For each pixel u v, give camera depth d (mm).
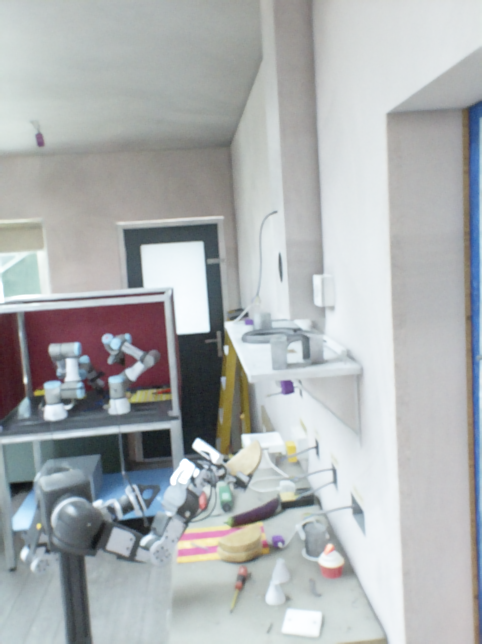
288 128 1675
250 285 4029
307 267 1725
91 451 4481
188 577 1643
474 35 764
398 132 1119
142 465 5009
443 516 1217
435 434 1195
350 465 1582
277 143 1723
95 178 4813
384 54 1096
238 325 2240
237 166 4360
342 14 1351
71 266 4877
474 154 1125
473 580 1241
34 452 4192
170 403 3746
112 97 3135
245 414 4362
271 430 3236
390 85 1075
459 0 798
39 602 3150
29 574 3437
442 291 1162
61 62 2533
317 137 1686
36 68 2594
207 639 1382
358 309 1389
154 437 5125
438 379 1182
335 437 1738
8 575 3441
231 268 4989
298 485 2209
